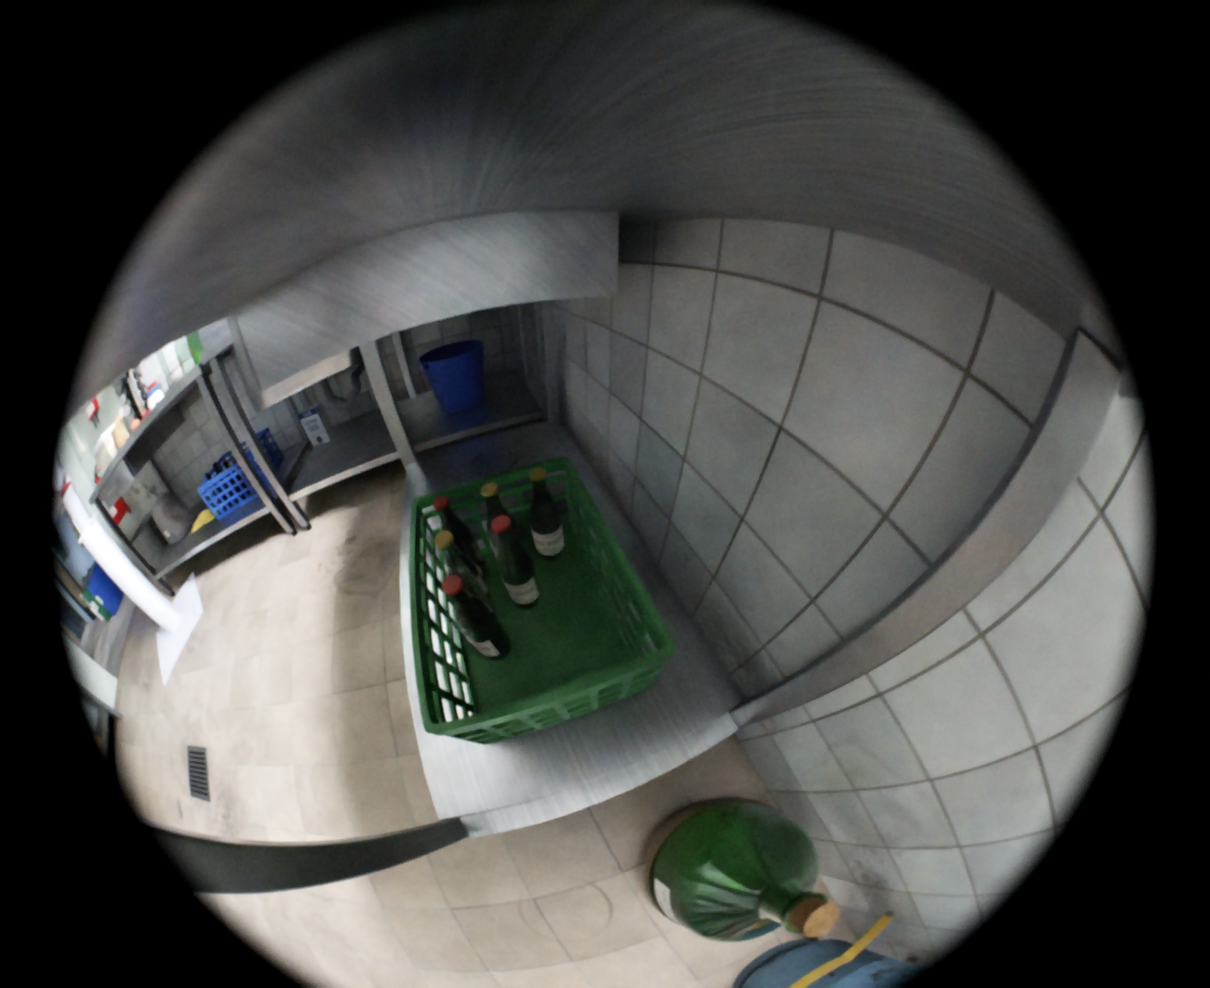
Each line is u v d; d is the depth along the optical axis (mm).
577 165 106
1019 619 82
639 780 378
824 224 131
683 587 642
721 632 542
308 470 928
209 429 714
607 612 580
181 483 685
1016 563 88
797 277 201
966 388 105
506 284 286
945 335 104
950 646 149
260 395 581
